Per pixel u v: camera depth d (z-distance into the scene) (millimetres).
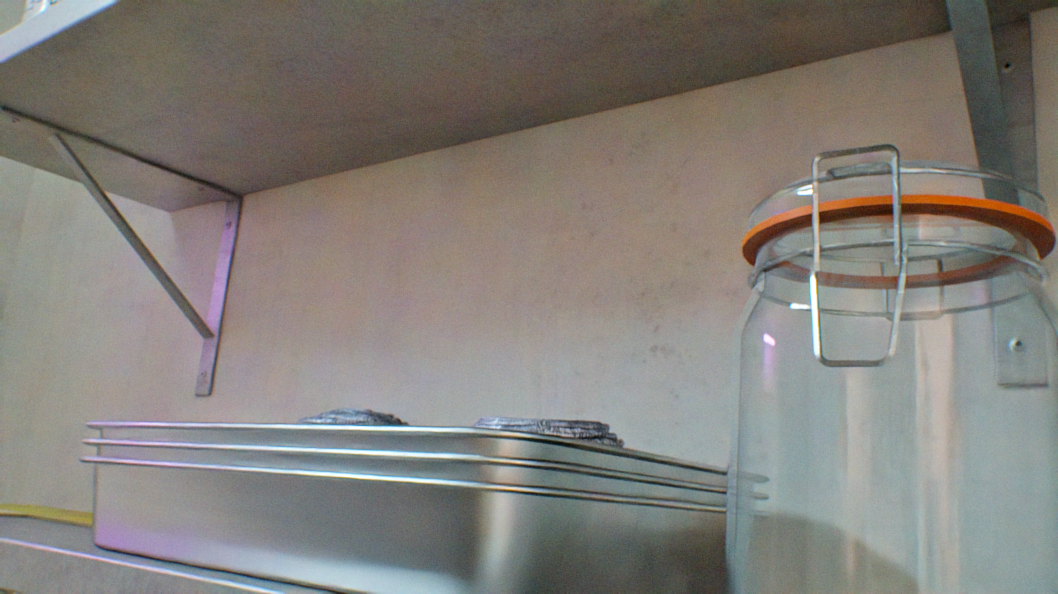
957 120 473
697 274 546
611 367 569
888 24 482
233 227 858
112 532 424
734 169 547
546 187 636
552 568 305
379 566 316
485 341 638
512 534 294
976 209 267
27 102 682
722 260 538
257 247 834
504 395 616
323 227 780
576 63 553
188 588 356
